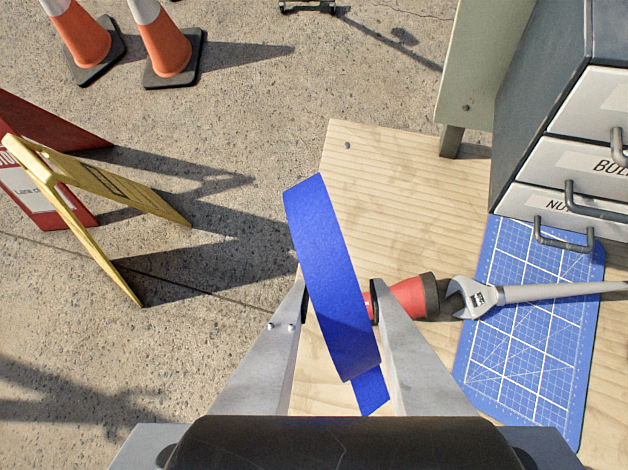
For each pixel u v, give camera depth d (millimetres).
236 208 1574
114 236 1611
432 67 1660
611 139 276
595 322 530
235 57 1825
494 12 382
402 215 618
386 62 1700
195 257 1531
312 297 171
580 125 284
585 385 508
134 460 68
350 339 177
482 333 545
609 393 505
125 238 1601
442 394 110
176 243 1562
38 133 1561
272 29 1849
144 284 1525
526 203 390
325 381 556
